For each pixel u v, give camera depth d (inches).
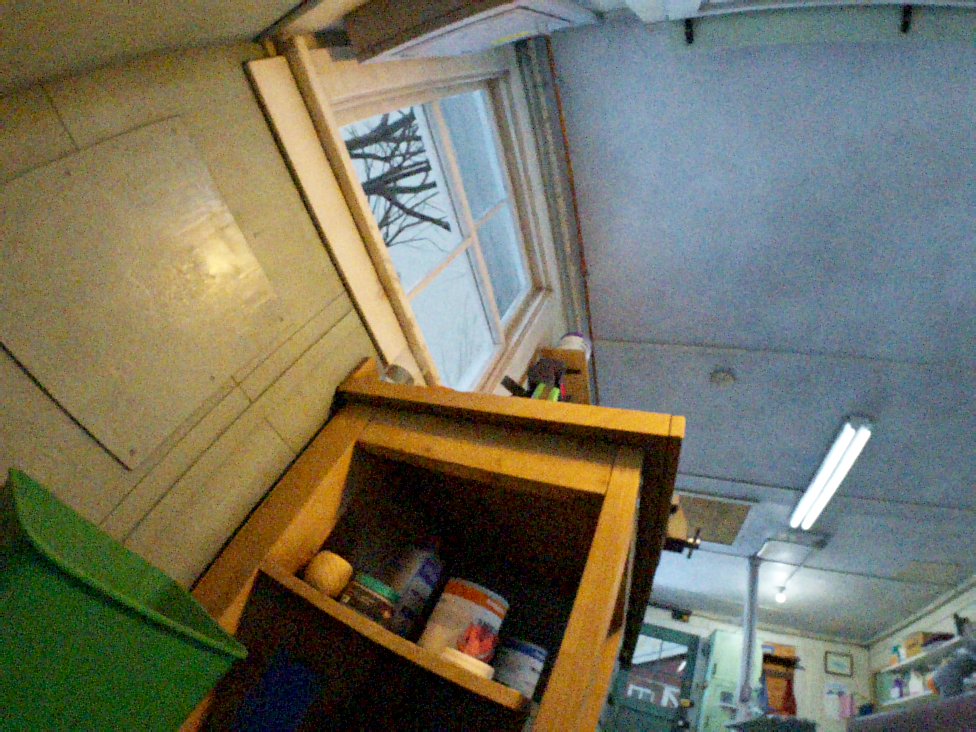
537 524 32.31
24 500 11.46
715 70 45.23
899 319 54.50
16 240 11.58
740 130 49.28
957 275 44.82
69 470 14.56
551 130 61.68
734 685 129.86
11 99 10.09
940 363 54.61
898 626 109.90
